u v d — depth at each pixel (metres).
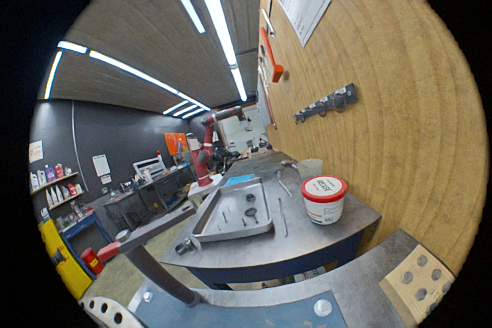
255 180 0.516
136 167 1.967
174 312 0.062
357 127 0.197
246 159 1.286
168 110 3.341
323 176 0.263
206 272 0.213
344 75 0.176
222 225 0.291
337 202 0.183
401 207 0.110
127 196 1.141
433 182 0.054
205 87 3.009
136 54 0.872
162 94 2.354
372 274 0.074
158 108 2.932
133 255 0.058
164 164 3.176
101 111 1.148
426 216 0.058
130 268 0.636
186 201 2.646
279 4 0.214
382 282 0.052
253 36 1.543
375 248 0.106
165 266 0.804
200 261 0.179
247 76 3.129
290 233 0.216
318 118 0.348
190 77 2.241
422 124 0.064
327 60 0.200
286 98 0.584
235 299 0.102
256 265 0.161
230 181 0.651
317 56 0.224
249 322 0.063
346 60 0.151
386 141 0.134
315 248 0.161
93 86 0.668
